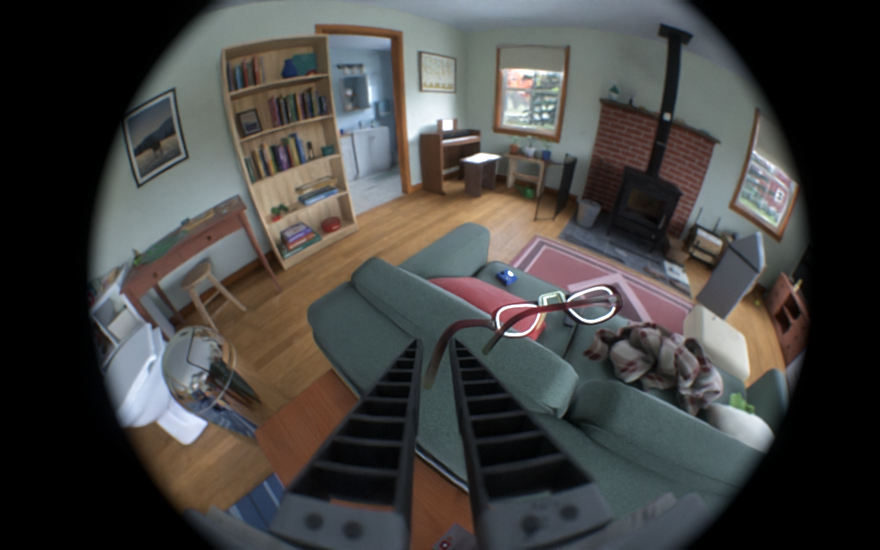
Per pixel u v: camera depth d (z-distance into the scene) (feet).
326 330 1.328
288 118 4.271
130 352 1.301
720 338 2.436
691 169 5.538
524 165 10.458
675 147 5.607
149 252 2.496
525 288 3.226
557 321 2.764
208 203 4.030
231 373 1.623
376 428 0.227
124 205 1.844
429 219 8.032
